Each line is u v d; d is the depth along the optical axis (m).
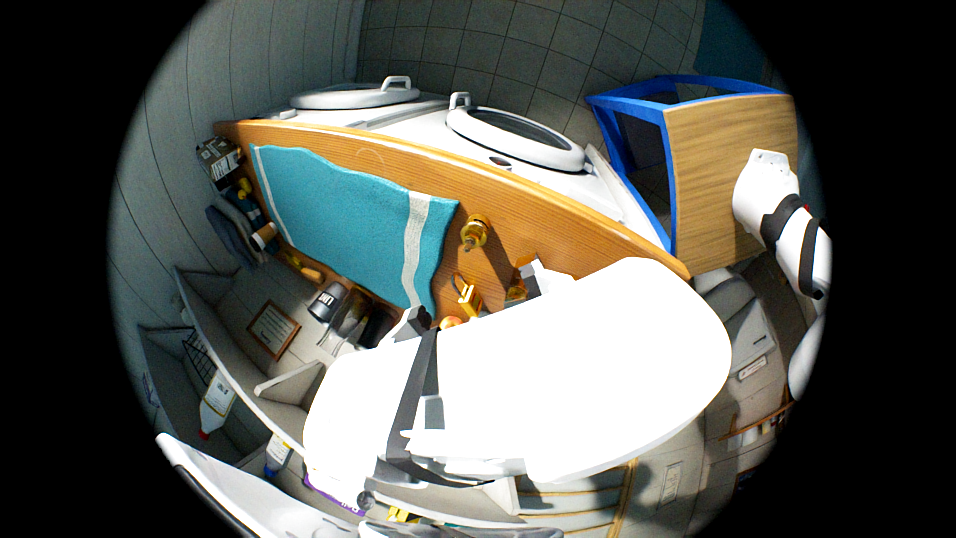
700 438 0.435
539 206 0.237
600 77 0.621
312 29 0.451
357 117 0.405
